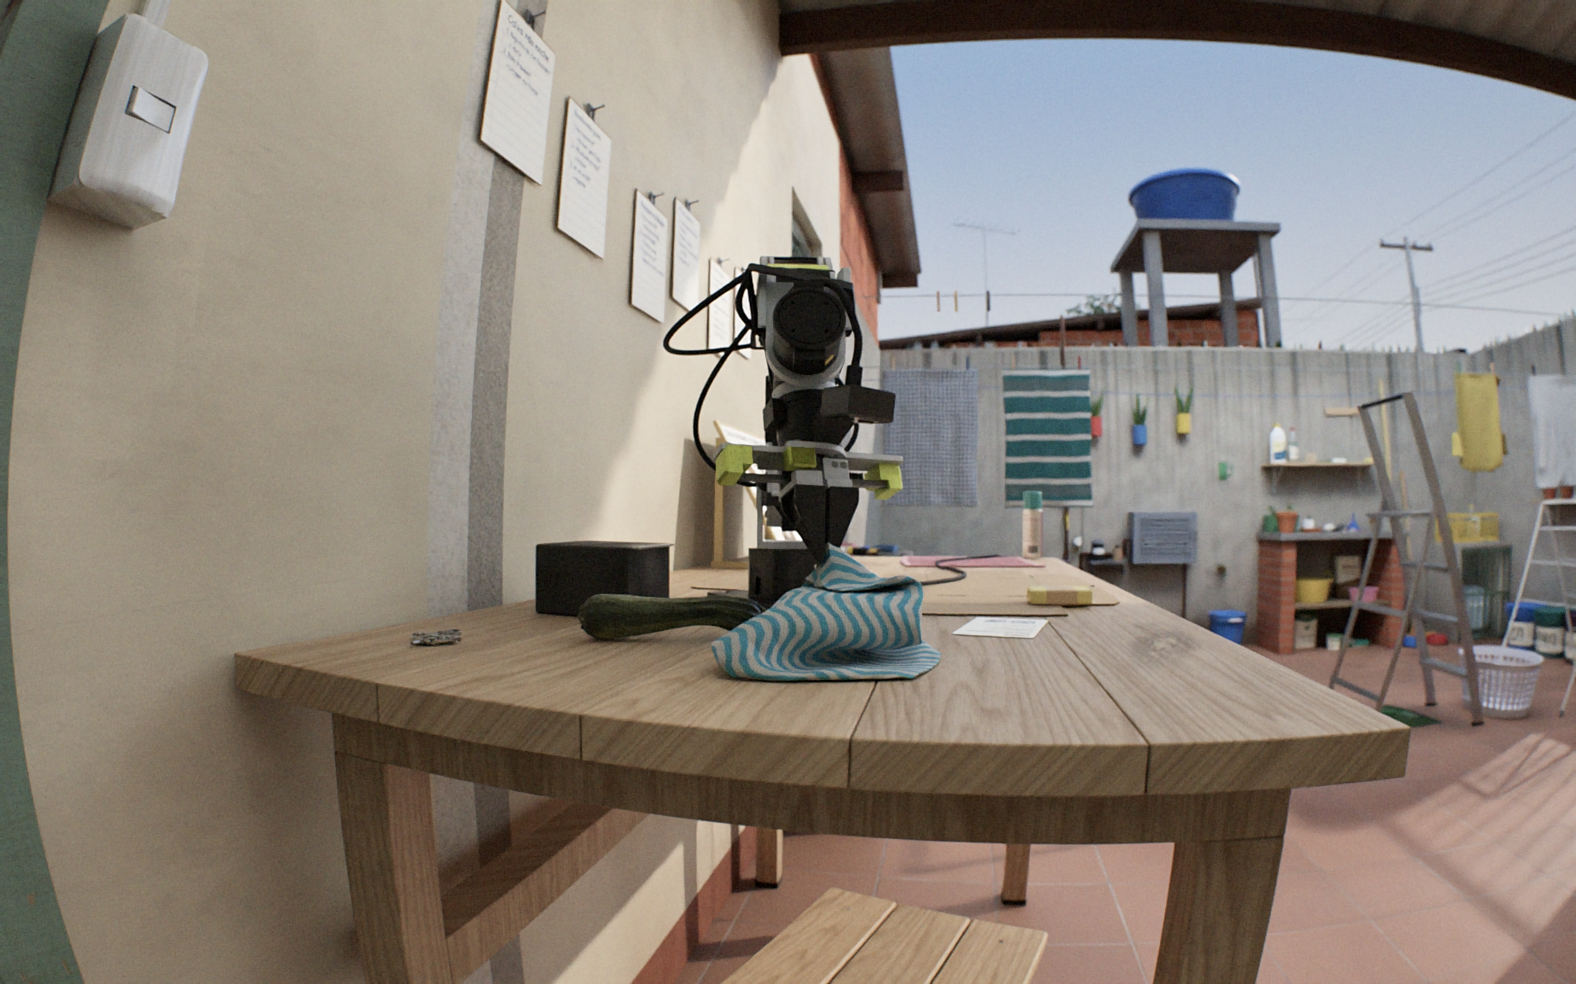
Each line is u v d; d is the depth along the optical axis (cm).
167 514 42.3
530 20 86.0
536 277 91.9
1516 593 376.0
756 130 198.9
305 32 51.1
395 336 66.5
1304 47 192.0
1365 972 105.5
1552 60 162.6
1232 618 446.6
